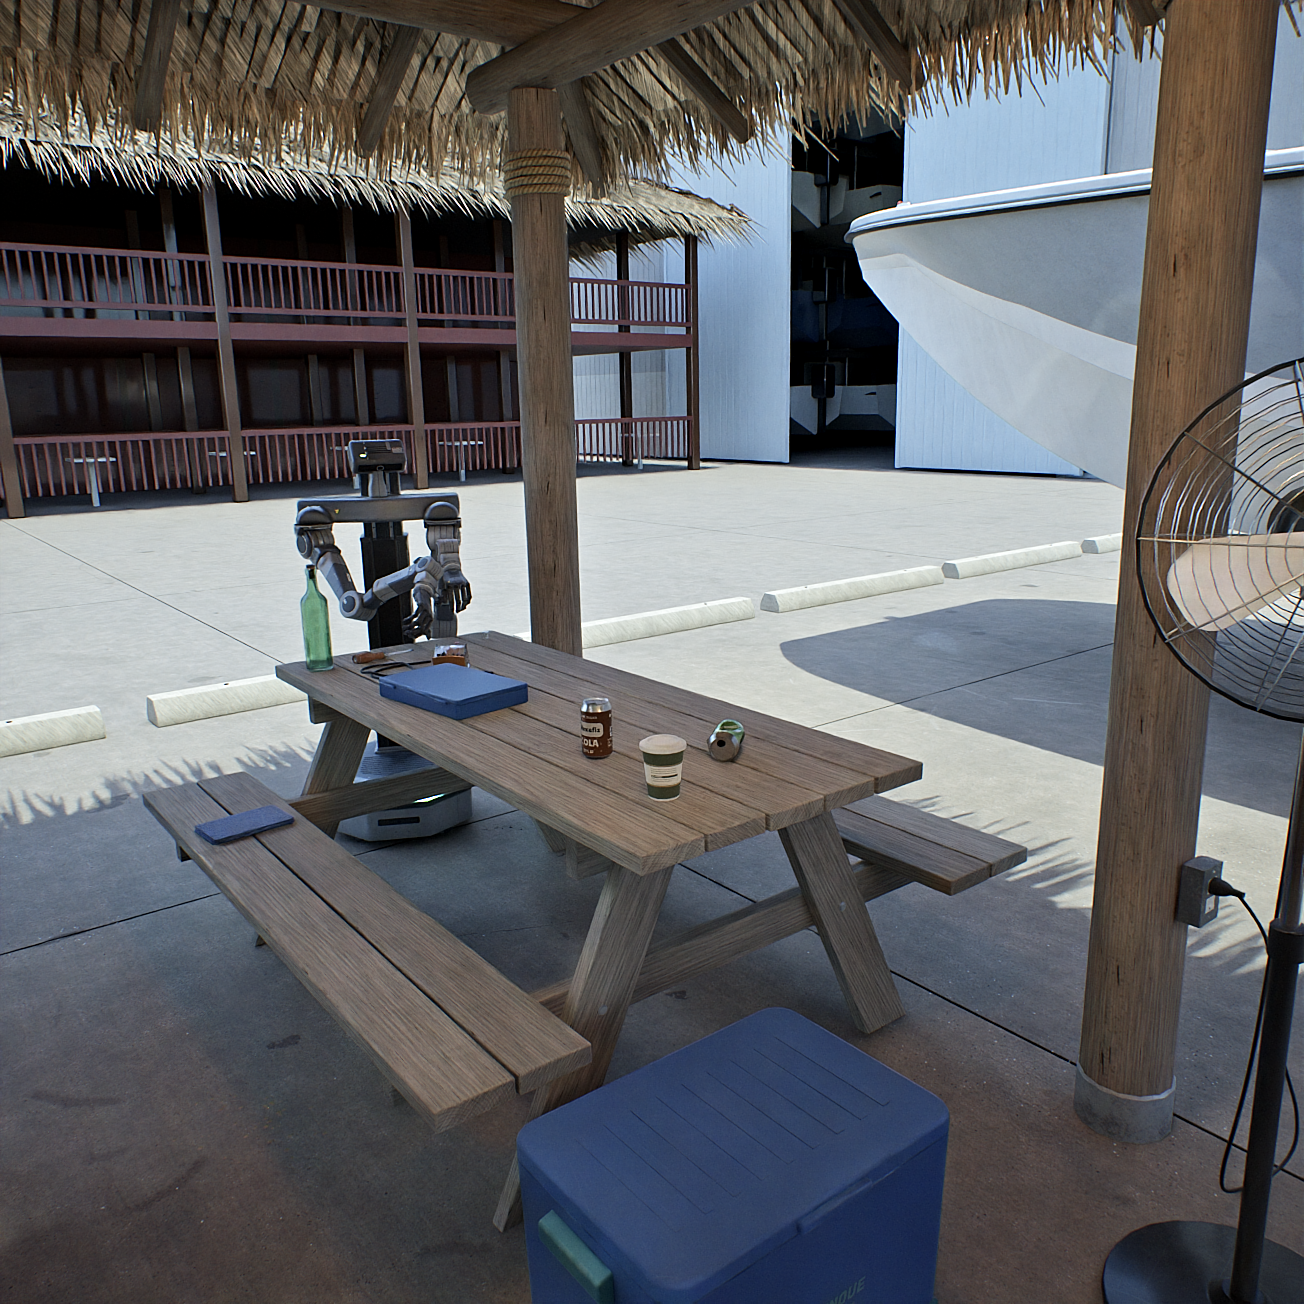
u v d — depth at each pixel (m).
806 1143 1.579
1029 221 4.468
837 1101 1.671
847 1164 1.536
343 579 3.503
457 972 2.022
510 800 2.129
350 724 3.120
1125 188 4.020
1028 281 4.660
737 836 1.927
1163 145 1.826
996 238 4.668
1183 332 1.841
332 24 3.375
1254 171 1.781
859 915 2.474
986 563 9.085
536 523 3.607
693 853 1.865
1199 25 1.746
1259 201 1.803
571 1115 1.653
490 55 3.715
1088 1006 2.217
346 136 3.772
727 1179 1.510
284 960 2.135
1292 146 15.433
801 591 7.771
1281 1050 1.623
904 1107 1.656
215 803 2.913
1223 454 1.879
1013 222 4.537
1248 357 3.911
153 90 3.252
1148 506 1.933
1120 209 4.103
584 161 4.232
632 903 2.039
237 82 3.470
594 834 1.898
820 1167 1.531
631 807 2.006
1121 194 4.044
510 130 3.358
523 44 3.294
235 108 3.523
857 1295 1.569
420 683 2.732
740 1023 1.887
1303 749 1.530
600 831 1.898
